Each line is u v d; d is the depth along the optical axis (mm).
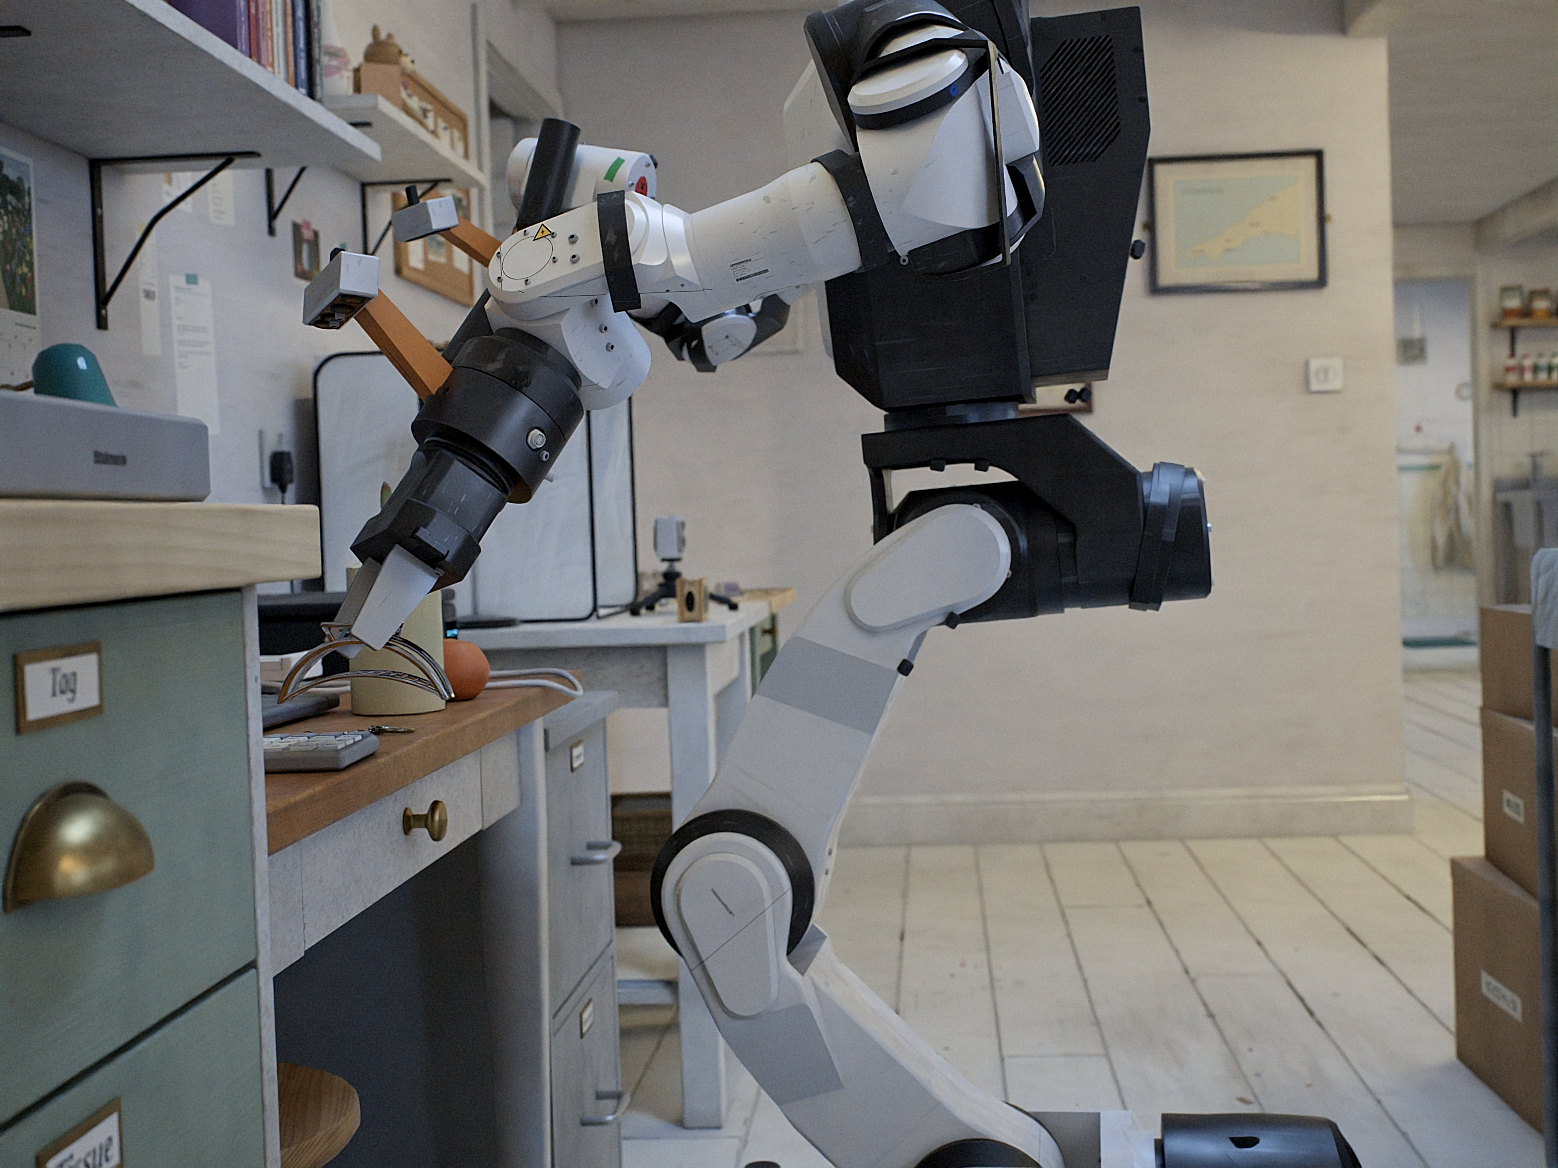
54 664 744
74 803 743
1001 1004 3576
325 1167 2074
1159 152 5259
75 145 2261
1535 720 2524
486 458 1221
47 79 1936
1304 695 5275
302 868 1271
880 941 4139
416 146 3159
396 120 2962
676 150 5355
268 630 2076
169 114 2113
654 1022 3532
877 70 1250
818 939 1839
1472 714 8071
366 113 2898
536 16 5110
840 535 5355
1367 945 3951
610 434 3422
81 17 1712
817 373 5346
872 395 1653
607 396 1309
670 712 2885
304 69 2315
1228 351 5262
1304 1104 2922
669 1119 2954
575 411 1253
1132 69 1596
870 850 5273
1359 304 5233
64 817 731
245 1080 936
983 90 1266
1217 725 5295
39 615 738
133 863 748
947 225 1225
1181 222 5249
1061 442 1648
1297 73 5226
